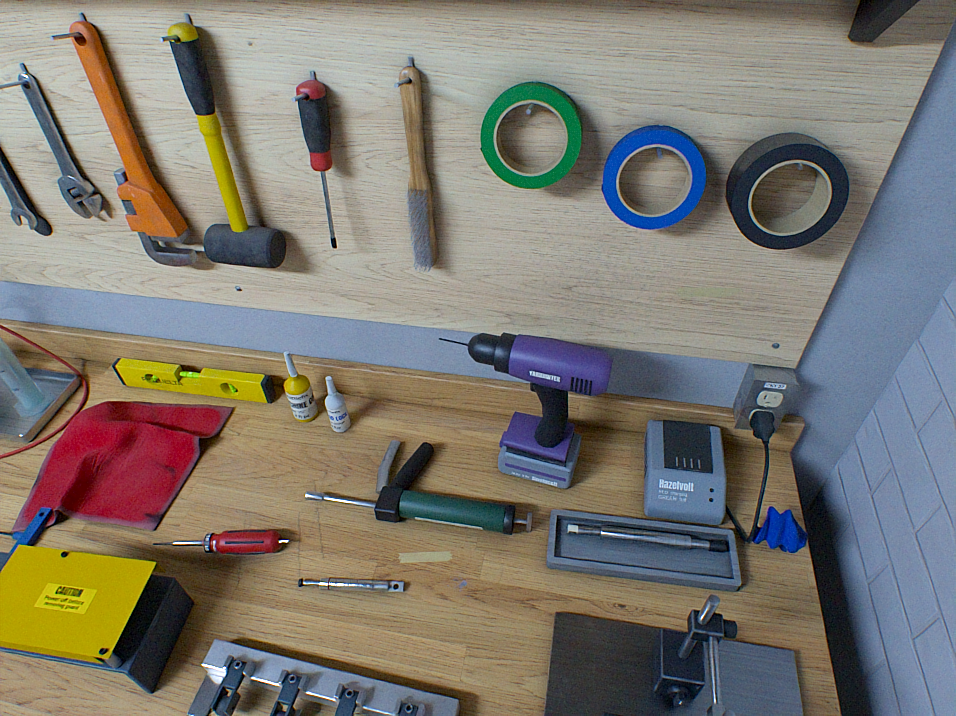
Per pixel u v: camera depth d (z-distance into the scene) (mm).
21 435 1028
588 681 742
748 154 658
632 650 767
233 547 868
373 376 1058
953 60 593
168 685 759
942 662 682
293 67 711
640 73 644
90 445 1013
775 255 759
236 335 1086
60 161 852
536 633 797
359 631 804
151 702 745
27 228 976
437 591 841
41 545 903
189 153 820
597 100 672
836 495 1007
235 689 716
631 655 762
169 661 781
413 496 905
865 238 740
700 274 799
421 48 669
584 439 1022
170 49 723
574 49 640
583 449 1008
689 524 904
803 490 1084
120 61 745
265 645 793
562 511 903
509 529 875
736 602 818
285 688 716
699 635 638
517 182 709
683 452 920
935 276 755
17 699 749
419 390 1060
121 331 1141
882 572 836
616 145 689
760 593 826
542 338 823
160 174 853
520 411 1048
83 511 937
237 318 1055
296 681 722
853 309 811
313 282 939
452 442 1025
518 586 844
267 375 1074
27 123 835
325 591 845
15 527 921
